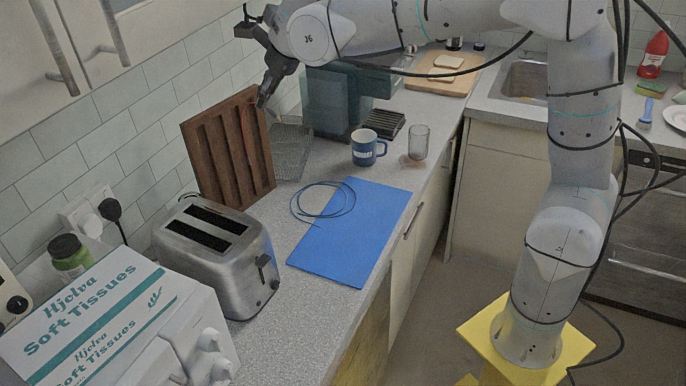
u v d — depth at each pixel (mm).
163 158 1204
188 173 1309
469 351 1947
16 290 702
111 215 1018
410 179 1402
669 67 1850
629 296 1928
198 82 1253
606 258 1865
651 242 1732
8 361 608
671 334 1949
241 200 1305
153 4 665
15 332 642
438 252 2381
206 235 1006
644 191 798
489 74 1901
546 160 1741
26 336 636
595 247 737
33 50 525
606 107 704
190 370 775
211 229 1002
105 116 1008
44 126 884
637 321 2009
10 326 701
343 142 1551
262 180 1355
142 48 668
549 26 600
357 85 1481
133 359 685
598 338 1958
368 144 1399
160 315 741
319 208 1323
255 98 1192
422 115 1680
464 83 1805
